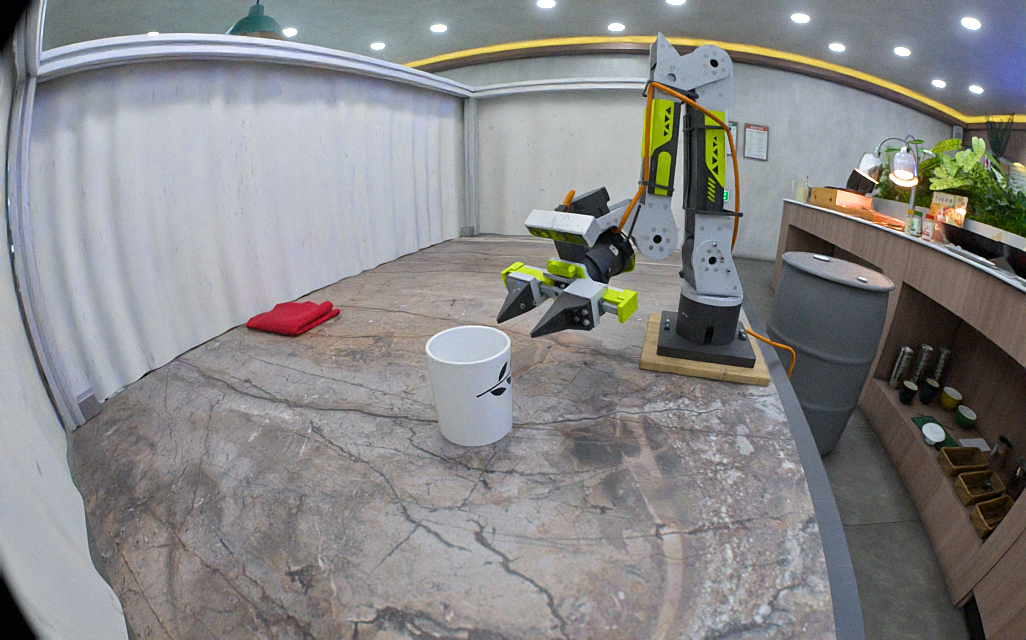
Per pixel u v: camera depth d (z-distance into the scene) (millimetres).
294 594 171
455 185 1319
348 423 365
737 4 2302
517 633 175
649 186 431
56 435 149
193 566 154
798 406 397
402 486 291
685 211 492
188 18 1334
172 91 333
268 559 191
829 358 1003
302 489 267
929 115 2719
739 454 327
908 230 1149
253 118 534
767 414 384
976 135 2203
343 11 2417
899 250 1190
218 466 264
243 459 283
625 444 353
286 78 573
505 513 272
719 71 365
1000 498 441
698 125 396
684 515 265
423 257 1088
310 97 652
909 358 1162
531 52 4092
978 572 330
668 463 324
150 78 277
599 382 462
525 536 252
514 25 3427
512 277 458
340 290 797
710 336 519
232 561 176
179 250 442
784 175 3914
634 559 229
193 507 207
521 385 454
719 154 406
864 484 978
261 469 278
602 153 1223
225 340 530
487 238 1365
